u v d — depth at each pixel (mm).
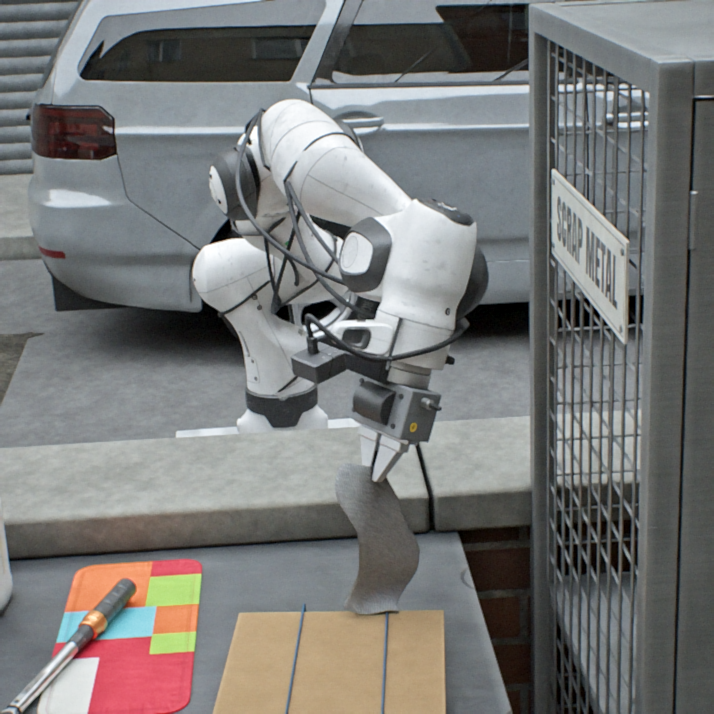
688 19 1496
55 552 1899
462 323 1579
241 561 1871
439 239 1534
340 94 5010
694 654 1339
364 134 5018
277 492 1930
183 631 1697
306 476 1978
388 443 1582
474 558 1968
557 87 1655
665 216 1200
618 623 1492
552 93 1733
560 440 1888
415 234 1544
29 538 1890
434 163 5066
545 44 1714
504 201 5117
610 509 1503
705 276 1223
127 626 1714
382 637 1607
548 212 1752
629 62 1252
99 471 2026
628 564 1985
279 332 2283
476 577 1977
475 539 1959
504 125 5037
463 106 5032
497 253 5212
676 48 1262
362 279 1595
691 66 1162
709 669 1345
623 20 1516
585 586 1925
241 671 1551
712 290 1227
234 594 1785
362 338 1557
